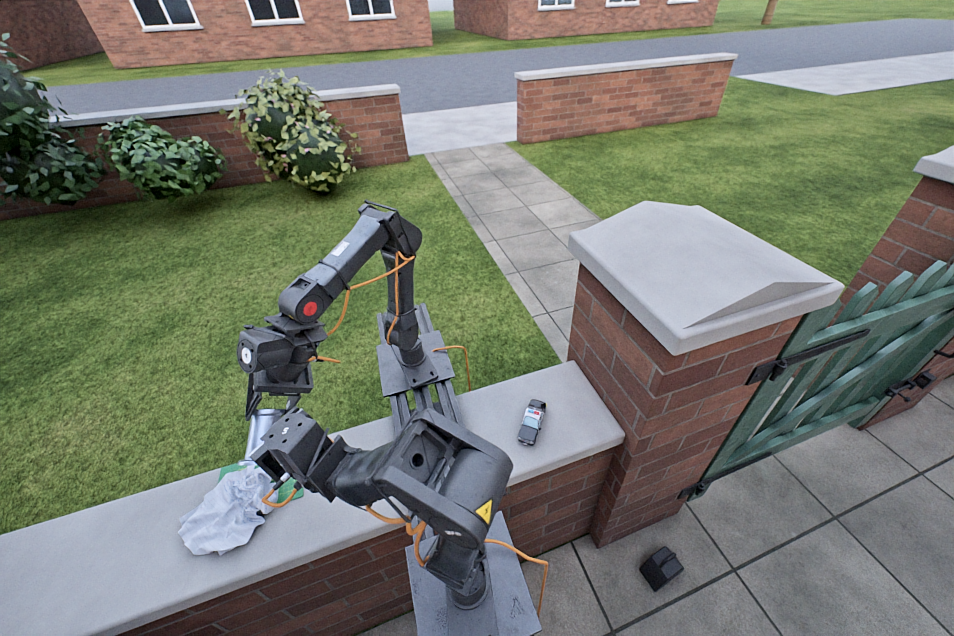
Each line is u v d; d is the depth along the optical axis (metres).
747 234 0.865
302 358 0.703
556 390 1.012
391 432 0.930
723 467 1.240
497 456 0.406
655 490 1.121
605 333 0.896
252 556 0.731
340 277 0.710
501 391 1.015
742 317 0.653
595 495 1.134
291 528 0.768
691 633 1.109
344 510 0.792
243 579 0.710
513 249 2.792
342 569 0.864
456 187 3.720
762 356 0.827
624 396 0.880
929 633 1.093
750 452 1.245
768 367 0.857
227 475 0.831
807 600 1.159
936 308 1.036
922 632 1.095
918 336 1.131
